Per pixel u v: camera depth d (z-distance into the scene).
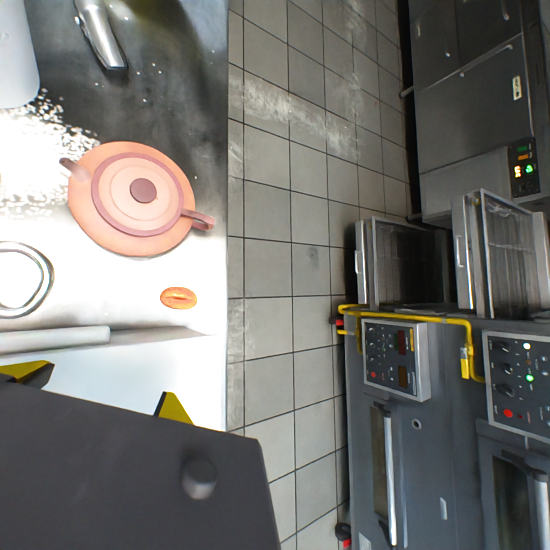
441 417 1.117
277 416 1.426
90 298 0.271
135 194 0.250
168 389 0.220
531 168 1.580
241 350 1.341
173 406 0.108
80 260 0.269
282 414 1.444
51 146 0.263
